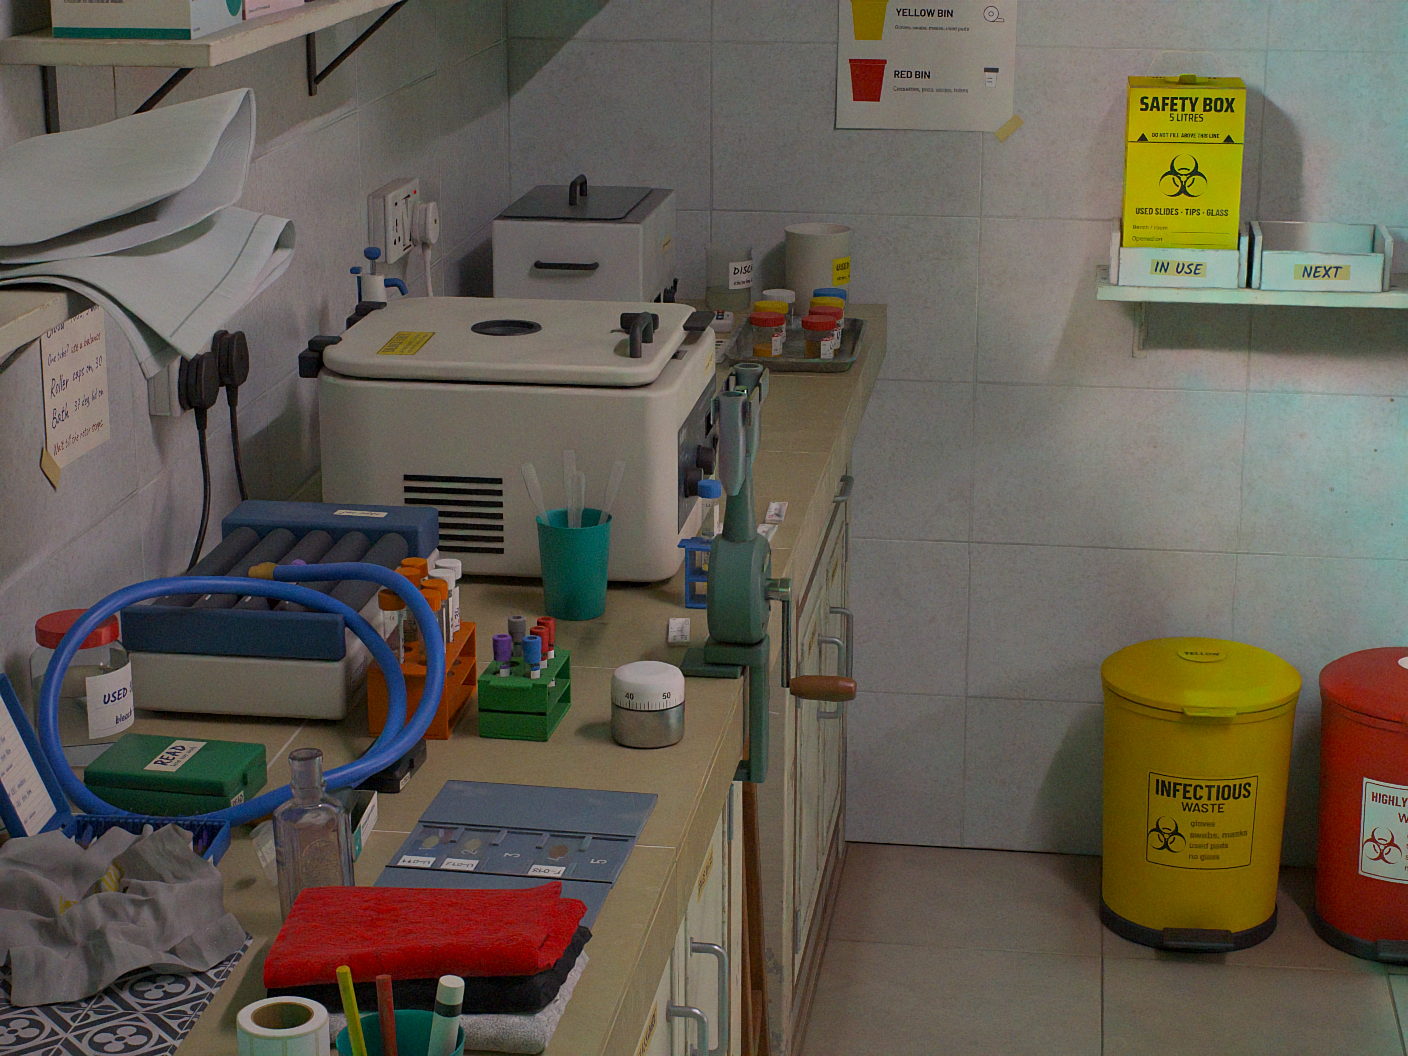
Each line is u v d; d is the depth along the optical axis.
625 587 2.673
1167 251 3.800
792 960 3.507
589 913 1.914
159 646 2.282
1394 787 3.787
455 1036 1.520
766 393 2.406
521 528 2.654
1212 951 3.896
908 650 4.197
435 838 2.049
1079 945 3.928
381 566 2.260
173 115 2.047
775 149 4.009
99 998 1.787
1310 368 3.986
